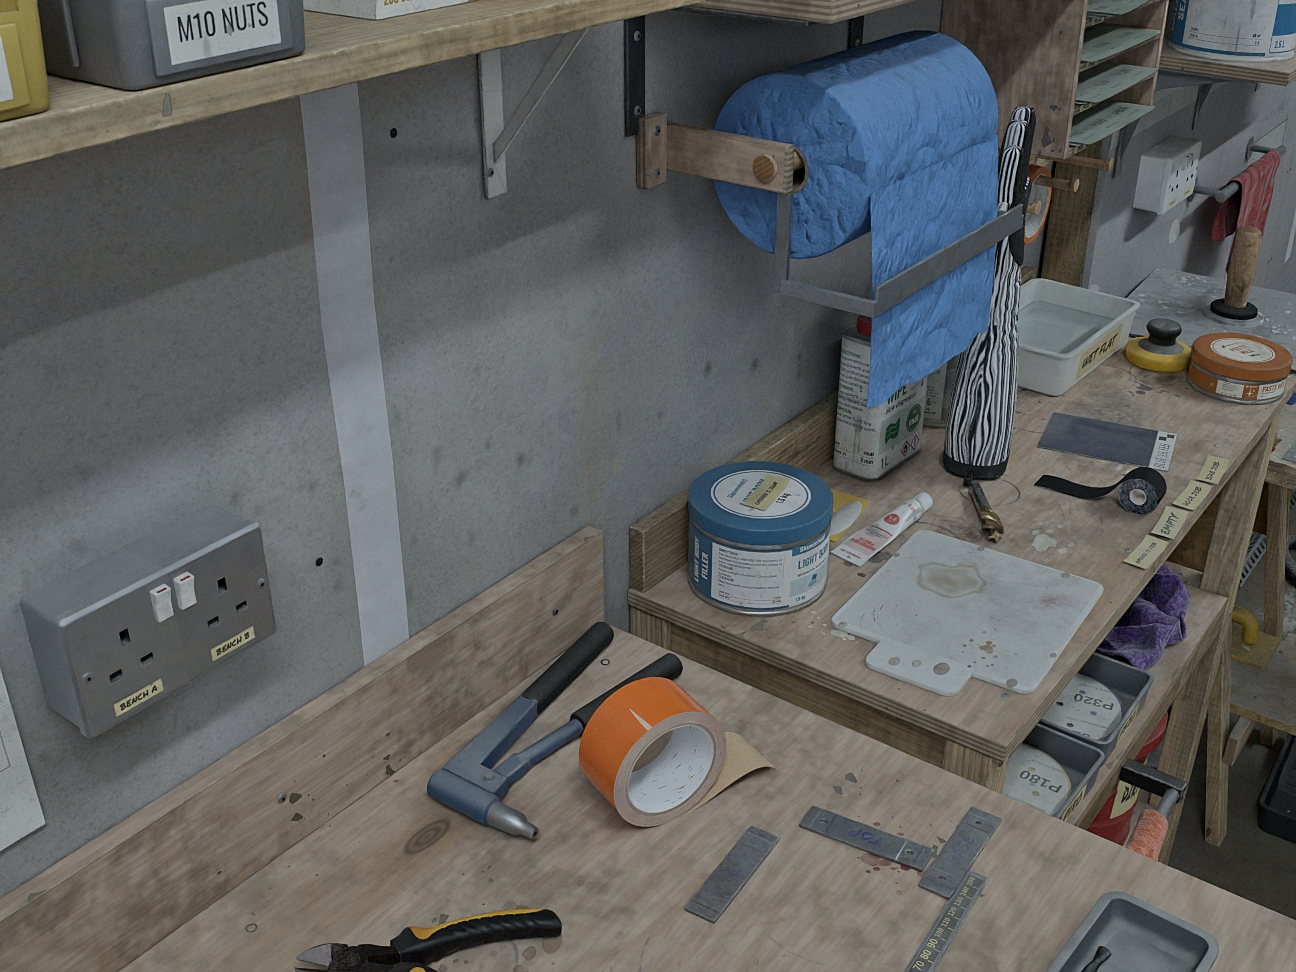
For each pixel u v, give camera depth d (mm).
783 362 1461
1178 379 1776
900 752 1120
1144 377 1781
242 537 859
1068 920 957
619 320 1198
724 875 994
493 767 1104
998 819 1045
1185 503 1480
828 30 1337
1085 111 1654
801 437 1502
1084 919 930
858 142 1081
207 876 958
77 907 870
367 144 908
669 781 1066
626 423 1254
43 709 830
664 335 1262
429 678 1098
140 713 893
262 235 860
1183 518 1451
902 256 1159
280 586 963
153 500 852
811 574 1293
